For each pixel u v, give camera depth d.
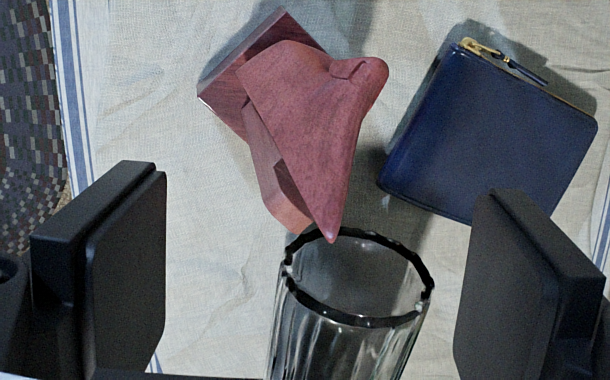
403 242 0.394
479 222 0.102
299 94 0.270
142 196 0.093
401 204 0.384
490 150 0.357
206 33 0.332
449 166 0.356
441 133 0.349
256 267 0.385
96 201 0.084
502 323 0.084
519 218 0.088
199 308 0.390
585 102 0.379
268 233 0.378
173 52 0.332
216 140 0.353
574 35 0.362
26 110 1.193
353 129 0.246
